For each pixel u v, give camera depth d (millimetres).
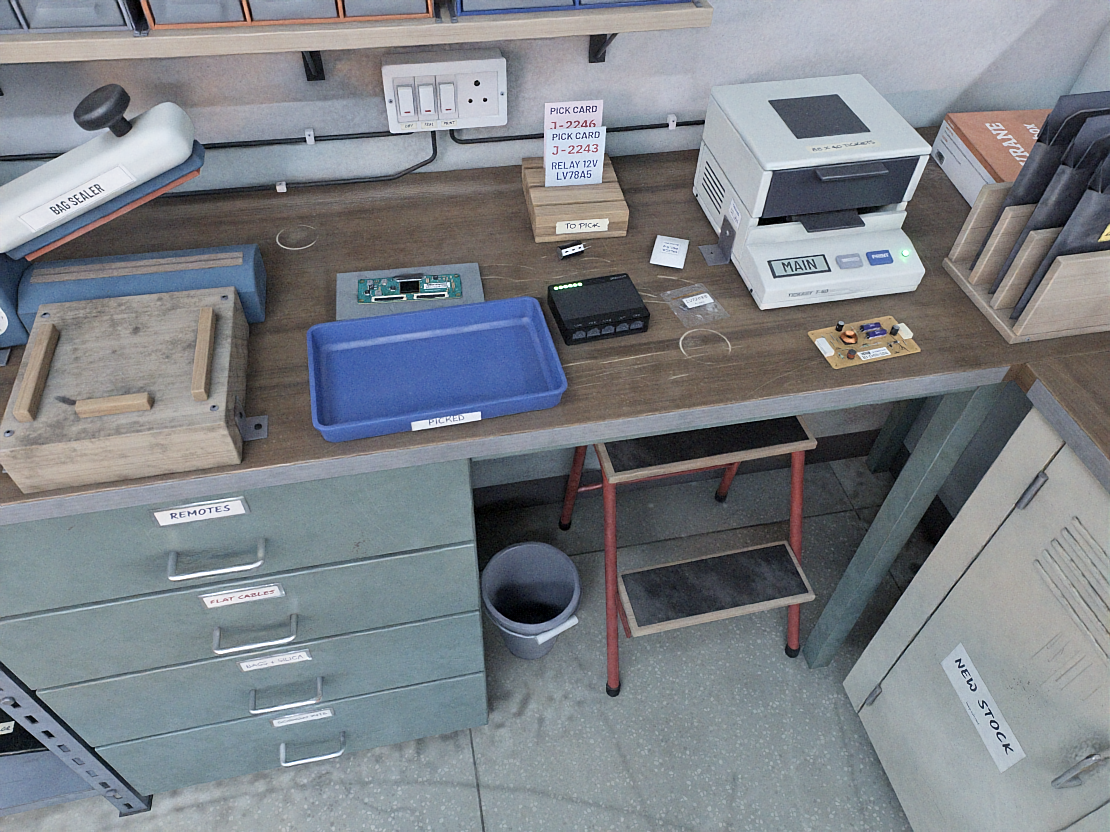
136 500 784
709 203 1067
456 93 1039
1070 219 850
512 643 1515
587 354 909
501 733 1479
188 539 868
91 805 1386
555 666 1566
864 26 1136
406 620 1088
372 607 1046
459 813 1388
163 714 1135
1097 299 910
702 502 1838
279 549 914
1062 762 975
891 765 1359
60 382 774
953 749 1182
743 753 1468
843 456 1926
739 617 1648
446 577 1030
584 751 1462
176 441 751
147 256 914
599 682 1548
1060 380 902
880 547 1264
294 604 1003
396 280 965
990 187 947
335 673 1154
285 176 1120
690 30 1087
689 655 1590
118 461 755
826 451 1895
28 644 947
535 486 1763
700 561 1460
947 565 1132
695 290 991
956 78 1229
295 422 830
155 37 799
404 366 886
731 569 1451
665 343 925
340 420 831
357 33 831
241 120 1053
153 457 760
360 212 1080
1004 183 954
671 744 1474
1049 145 880
